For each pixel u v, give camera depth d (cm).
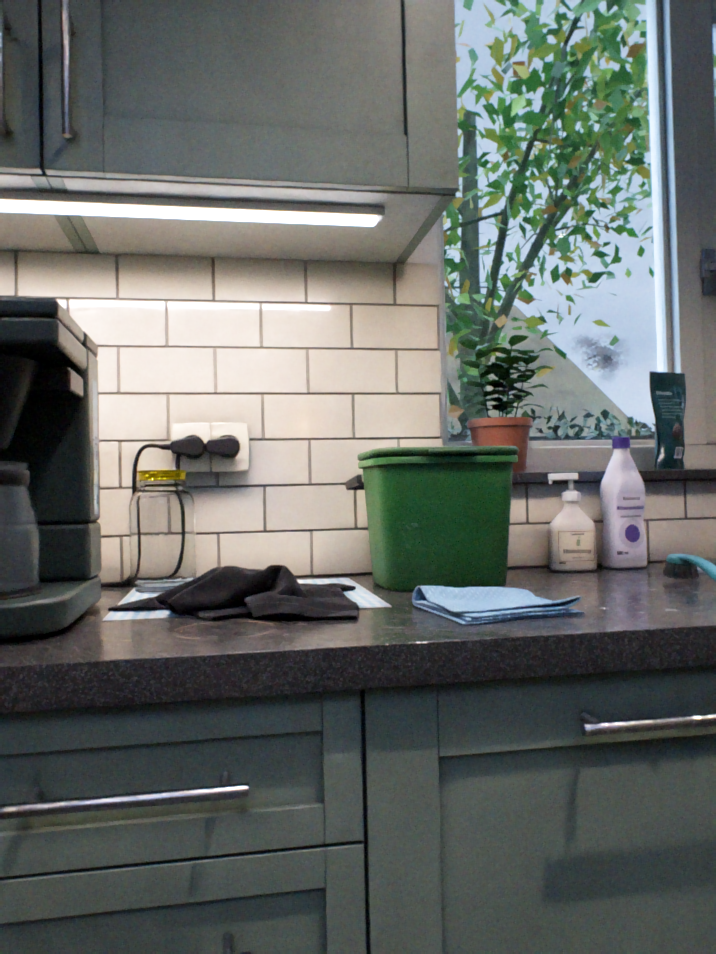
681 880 78.0
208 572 98.3
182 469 125.0
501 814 74.8
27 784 67.4
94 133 95.0
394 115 102.6
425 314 135.3
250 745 70.8
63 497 93.2
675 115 163.9
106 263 126.0
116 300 126.2
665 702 77.3
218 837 69.4
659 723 72.4
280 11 100.2
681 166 163.9
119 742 68.1
